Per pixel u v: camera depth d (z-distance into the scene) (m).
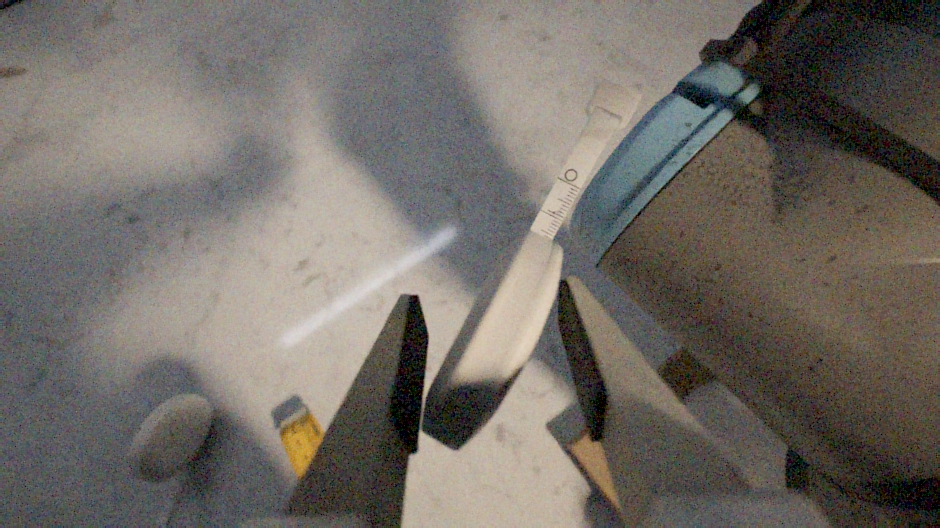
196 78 0.423
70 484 0.274
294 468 0.251
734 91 0.107
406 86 0.403
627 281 0.137
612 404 0.063
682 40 0.408
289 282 0.325
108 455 0.280
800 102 0.091
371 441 0.062
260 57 0.430
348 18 0.447
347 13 0.451
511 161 0.360
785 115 0.099
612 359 0.069
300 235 0.341
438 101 0.392
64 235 0.354
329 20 0.448
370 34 0.435
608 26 0.421
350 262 0.329
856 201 0.089
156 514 0.264
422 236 0.335
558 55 0.408
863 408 0.096
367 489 0.056
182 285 0.329
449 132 0.377
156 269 0.336
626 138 0.119
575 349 0.079
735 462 0.194
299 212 0.350
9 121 0.412
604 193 0.125
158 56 0.439
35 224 0.360
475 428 0.071
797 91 0.090
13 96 0.426
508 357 0.067
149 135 0.395
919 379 0.088
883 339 0.091
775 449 0.180
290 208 0.353
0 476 0.278
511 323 0.068
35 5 0.487
